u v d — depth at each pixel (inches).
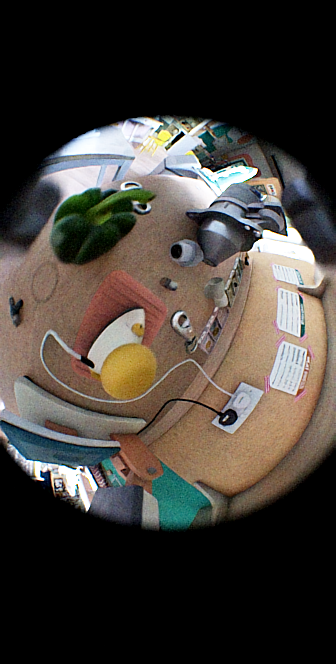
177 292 7.99
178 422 10.60
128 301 5.81
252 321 12.58
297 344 5.98
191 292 8.91
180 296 8.27
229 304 13.39
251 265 16.27
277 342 8.58
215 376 12.20
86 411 4.06
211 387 11.64
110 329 4.68
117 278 4.97
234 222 4.07
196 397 11.37
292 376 4.85
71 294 3.62
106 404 5.96
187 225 6.76
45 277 2.05
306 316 5.54
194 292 9.14
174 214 5.63
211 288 8.87
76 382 4.28
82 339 4.44
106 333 4.57
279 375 6.46
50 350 2.97
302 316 6.18
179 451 6.79
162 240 6.01
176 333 8.92
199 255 5.79
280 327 8.95
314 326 3.90
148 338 7.14
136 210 3.58
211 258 6.64
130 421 6.61
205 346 12.18
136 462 2.55
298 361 4.96
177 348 9.44
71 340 4.04
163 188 3.61
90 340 4.78
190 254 5.77
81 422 3.22
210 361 13.18
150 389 8.40
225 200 3.27
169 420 10.89
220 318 12.91
